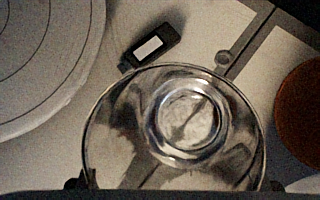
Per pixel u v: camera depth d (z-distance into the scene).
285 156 0.609
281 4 0.722
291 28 0.642
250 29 0.646
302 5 0.694
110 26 0.661
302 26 0.641
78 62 0.618
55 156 0.630
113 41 0.657
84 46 0.622
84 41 0.623
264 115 0.621
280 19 0.646
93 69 0.651
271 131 0.616
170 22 0.656
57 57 0.621
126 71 0.639
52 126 0.639
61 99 0.610
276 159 0.609
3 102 0.614
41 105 0.610
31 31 0.631
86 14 0.631
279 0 0.717
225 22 0.651
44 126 0.639
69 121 0.638
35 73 0.619
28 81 0.618
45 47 0.625
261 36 0.643
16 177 0.628
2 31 0.634
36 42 0.628
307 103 0.610
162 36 0.641
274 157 0.610
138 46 0.641
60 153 0.631
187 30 0.652
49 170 0.627
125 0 0.668
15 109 0.611
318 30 0.716
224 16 0.652
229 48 0.643
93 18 0.629
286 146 0.563
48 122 0.640
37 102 0.611
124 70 0.639
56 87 0.613
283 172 0.605
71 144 0.632
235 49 0.642
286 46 0.638
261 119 0.621
